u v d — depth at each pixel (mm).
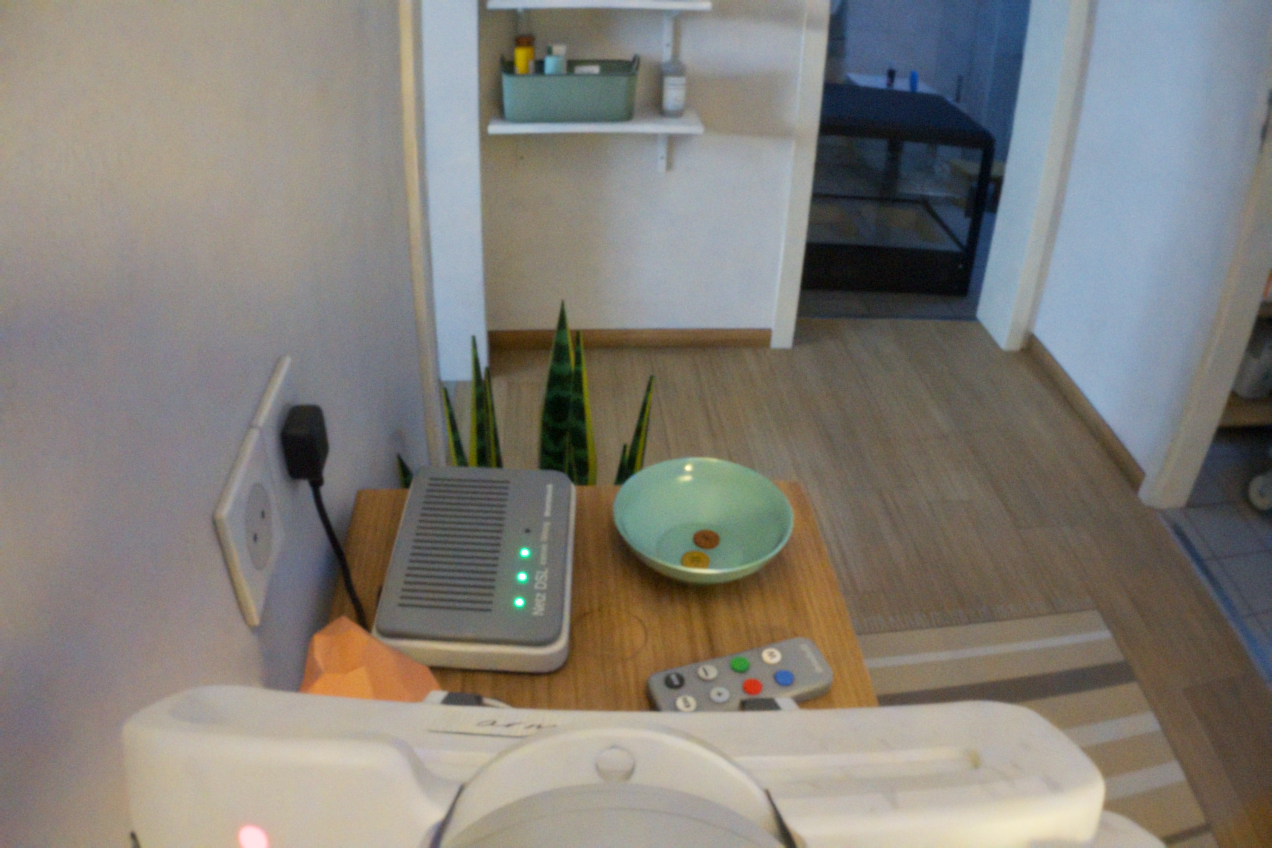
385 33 921
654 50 2158
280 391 561
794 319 2605
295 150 607
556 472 753
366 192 873
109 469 330
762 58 2189
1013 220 2600
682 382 2478
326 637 421
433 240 2214
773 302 2587
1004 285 2691
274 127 551
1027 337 2723
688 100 2240
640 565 719
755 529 731
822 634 662
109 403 331
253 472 502
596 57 2156
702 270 2514
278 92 553
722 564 714
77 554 297
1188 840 1282
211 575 446
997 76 3723
